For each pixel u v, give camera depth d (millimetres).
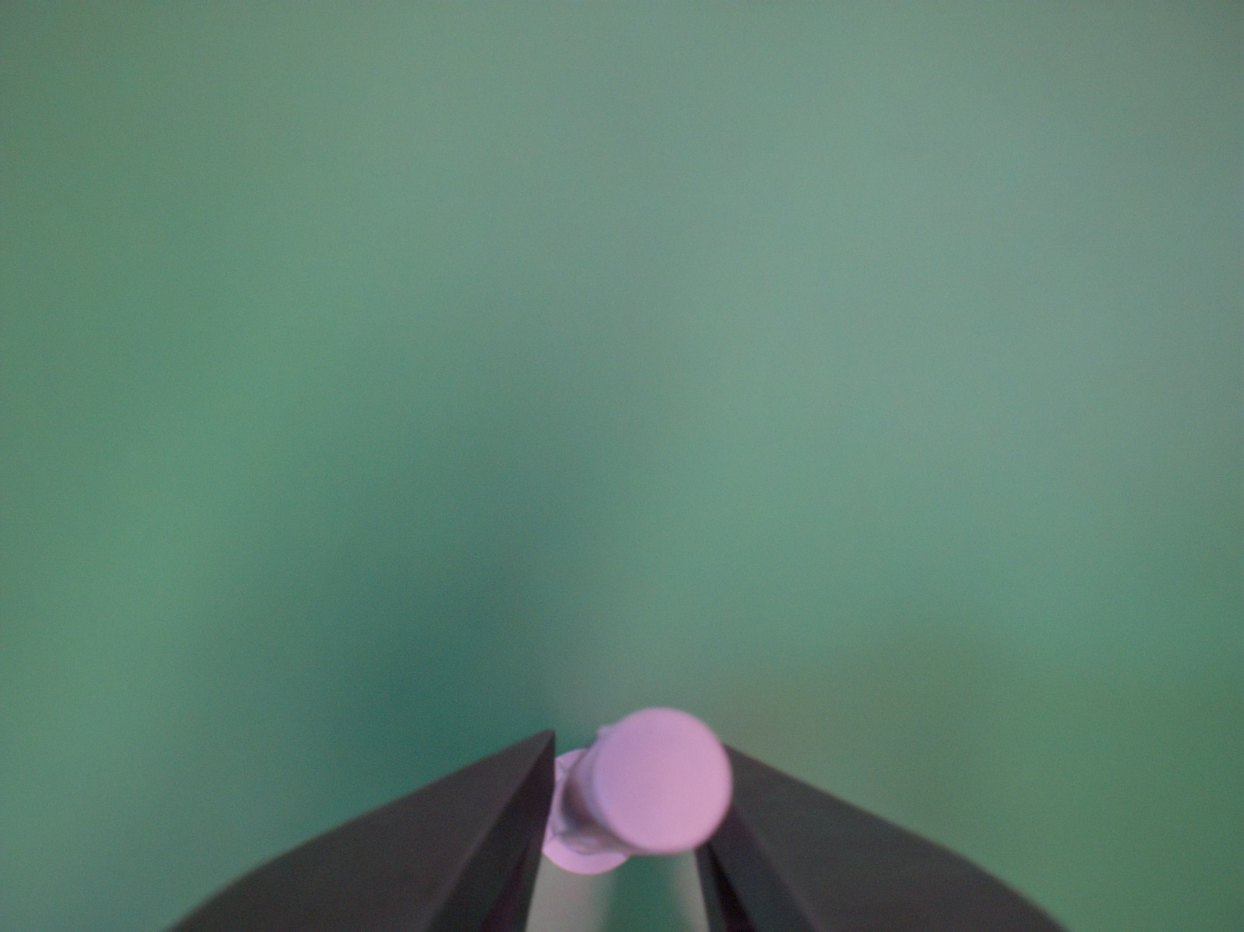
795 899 79
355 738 174
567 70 241
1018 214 240
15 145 213
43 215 207
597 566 192
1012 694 192
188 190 214
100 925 158
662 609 190
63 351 196
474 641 183
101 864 161
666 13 252
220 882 162
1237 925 180
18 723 168
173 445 191
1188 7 280
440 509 193
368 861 86
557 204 224
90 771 167
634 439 204
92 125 218
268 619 180
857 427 211
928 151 245
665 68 245
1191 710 195
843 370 216
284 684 176
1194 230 246
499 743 177
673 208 228
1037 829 182
